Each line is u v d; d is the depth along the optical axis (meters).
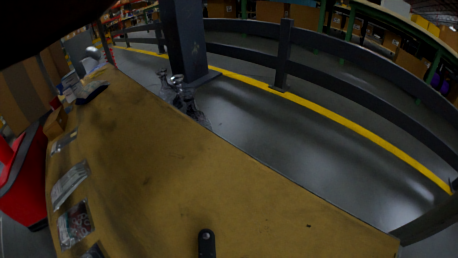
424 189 0.381
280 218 0.263
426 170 0.449
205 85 1.052
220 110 0.850
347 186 0.502
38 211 0.256
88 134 0.437
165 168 0.349
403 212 0.354
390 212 0.377
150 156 0.373
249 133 0.725
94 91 0.623
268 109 0.847
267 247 0.225
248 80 1.083
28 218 0.209
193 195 0.303
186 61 0.933
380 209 0.401
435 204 0.295
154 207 0.279
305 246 0.218
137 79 1.233
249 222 0.262
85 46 1.576
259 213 0.274
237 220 0.265
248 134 0.721
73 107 0.596
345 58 0.612
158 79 1.181
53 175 0.296
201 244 0.212
